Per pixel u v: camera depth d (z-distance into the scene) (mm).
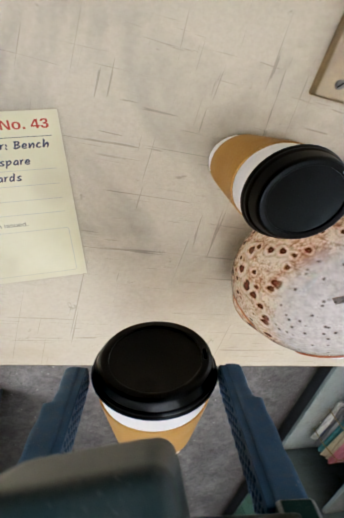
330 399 1986
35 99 265
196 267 372
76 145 287
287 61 290
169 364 216
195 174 321
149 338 231
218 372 224
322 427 2057
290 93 304
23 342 371
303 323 277
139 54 265
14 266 325
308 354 318
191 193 329
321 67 294
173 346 226
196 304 396
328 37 288
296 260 274
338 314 266
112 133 288
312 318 272
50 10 241
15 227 307
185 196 329
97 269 347
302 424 2051
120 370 213
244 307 313
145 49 264
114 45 259
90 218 320
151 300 380
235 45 276
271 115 309
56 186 298
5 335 362
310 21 279
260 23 272
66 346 386
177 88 282
